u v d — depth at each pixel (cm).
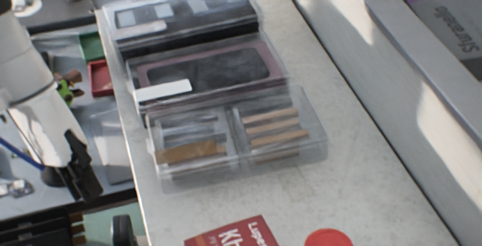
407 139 72.6
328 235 57.5
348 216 69.1
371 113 80.9
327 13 88.3
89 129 145.9
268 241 59.0
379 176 73.1
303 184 72.8
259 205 70.9
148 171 75.8
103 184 133.2
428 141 67.9
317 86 85.4
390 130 76.5
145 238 118.3
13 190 133.3
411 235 66.9
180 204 71.7
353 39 81.4
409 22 71.3
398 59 70.4
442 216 68.7
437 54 66.8
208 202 71.7
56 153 94.4
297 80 86.6
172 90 80.7
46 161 98.5
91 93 153.6
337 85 85.3
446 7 80.7
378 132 78.3
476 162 59.8
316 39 93.2
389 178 72.8
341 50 86.2
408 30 70.2
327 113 81.4
